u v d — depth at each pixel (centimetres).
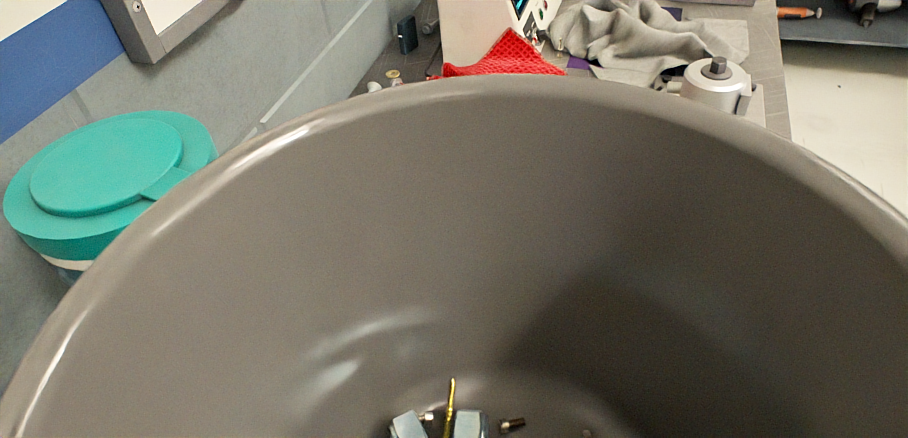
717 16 105.1
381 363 41.0
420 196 35.5
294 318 34.3
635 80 91.9
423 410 44.2
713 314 32.4
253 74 71.9
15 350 48.3
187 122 42.1
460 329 42.4
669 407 37.7
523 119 32.9
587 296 38.6
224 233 29.2
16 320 47.9
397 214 35.7
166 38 54.5
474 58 97.0
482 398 44.8
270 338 33.1
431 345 42.5
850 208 24.2
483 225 37.3
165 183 36.6
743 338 30.9
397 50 104.8
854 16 238.3
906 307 22.1
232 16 66.7
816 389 26.7
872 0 235.2
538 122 32.9
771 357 29.3
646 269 34.9
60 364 21.6
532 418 43.6
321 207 33.0
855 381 24.5
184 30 56.4
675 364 36.1
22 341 48.7
